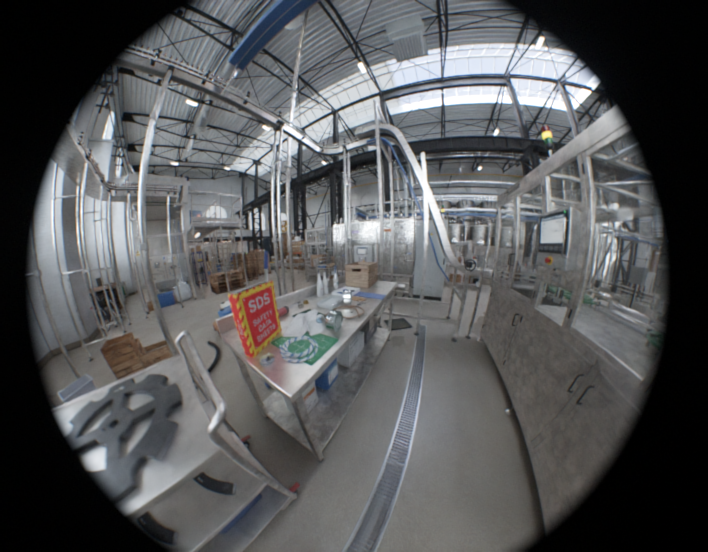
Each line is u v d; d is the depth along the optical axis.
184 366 0.415
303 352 0.621
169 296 3.234
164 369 0.362
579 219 0.315
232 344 0.650
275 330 0.757
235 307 0.516
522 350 0.810
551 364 0.471
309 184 11.050
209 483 0.190
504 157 4.617
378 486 0.528
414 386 1.281
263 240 9.961
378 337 1.919
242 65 0.623
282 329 0.835
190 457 0.142
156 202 2.649
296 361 0.565
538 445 0.292
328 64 3.644
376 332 2.044
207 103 3.603
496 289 1.479
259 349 0.616
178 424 0.200
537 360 0.608
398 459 0.651
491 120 5.665
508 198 1.088
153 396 0.227
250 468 0.231
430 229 3.323
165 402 0.231
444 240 1.929
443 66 3.129
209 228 4.655
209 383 0.271
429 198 1.888
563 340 0.424
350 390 1.127
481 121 6.071
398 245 3.805
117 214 2.969
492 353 1.315
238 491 0.210
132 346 0.853
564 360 0.380
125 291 3.843
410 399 1.136
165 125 3.594
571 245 0.377
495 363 1.191
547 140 0.391
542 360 0.560
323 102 8.284
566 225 0.384
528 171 4.163
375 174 16.417
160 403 0.219
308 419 0.535
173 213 3.459
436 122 7.794
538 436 0.329
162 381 0.295
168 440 0.144
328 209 22.985
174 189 2.524
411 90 5.334
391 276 3.044
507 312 1.168
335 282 1.676
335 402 1.010
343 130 10.221
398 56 2.832
